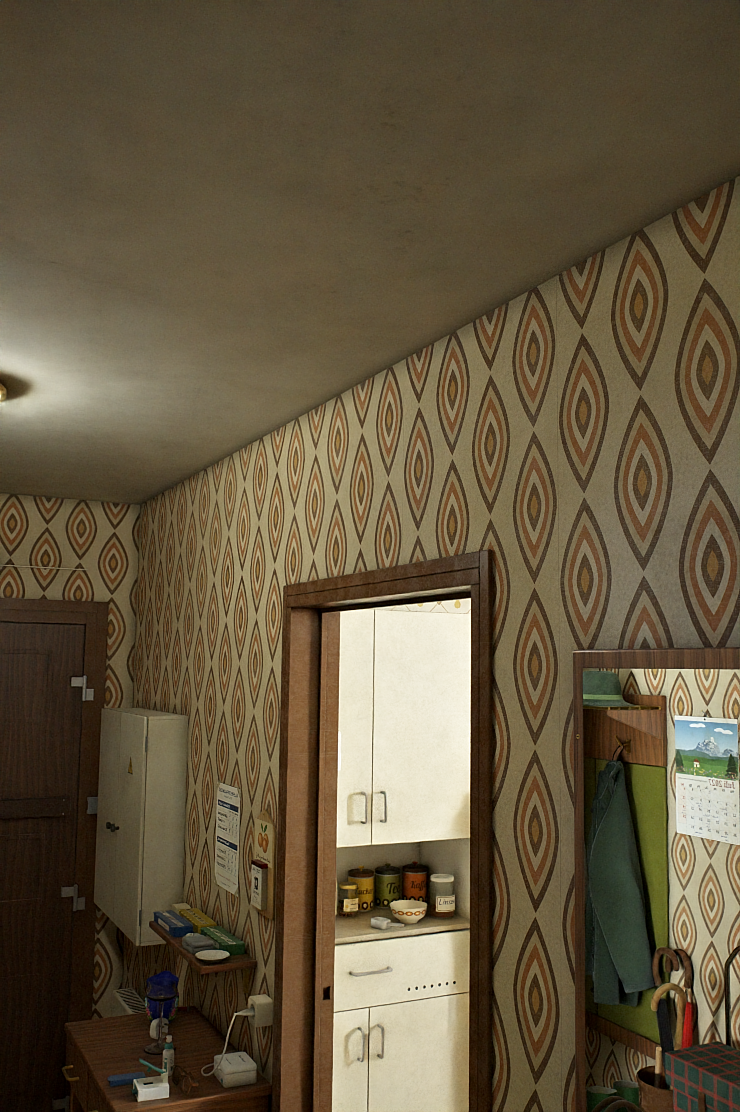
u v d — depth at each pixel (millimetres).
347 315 1893
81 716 3985
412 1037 3421
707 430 1358
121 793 3532
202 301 1829
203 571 3339
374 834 3432
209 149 1287
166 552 3765
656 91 1143
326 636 2634
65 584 4007
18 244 1587
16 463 3339
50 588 3979
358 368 2228
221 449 3083
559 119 1205
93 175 1359
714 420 1348
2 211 1471
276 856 2617
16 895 3812
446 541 1952
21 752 3871
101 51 1081
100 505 4099
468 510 1888
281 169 1338
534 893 1632
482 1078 1709
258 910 2685
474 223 1493
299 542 2614
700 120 1201
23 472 3495
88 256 1632
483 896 1743
